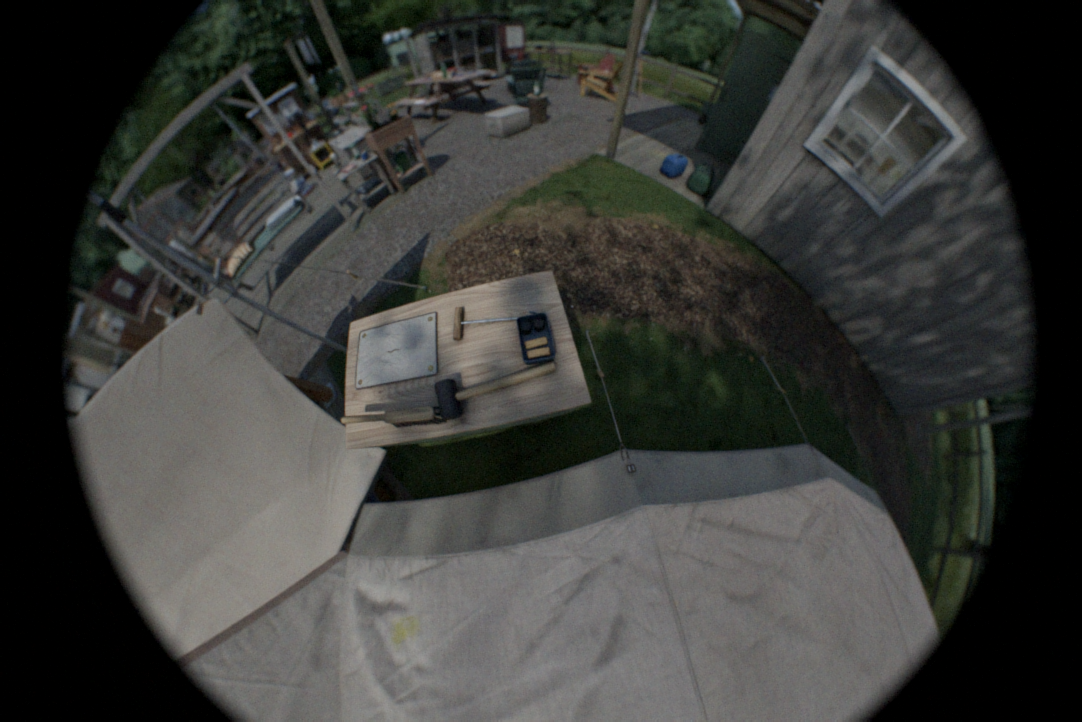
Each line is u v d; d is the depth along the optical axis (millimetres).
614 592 426
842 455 1100
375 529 615
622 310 1522
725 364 1400
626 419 1275
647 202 1980
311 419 732
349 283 1596
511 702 198
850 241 1013
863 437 1130
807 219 1249
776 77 1105
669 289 1599
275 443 540
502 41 3695
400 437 516
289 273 1677
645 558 485
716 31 8746
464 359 595
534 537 598
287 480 524
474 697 202
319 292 1571
